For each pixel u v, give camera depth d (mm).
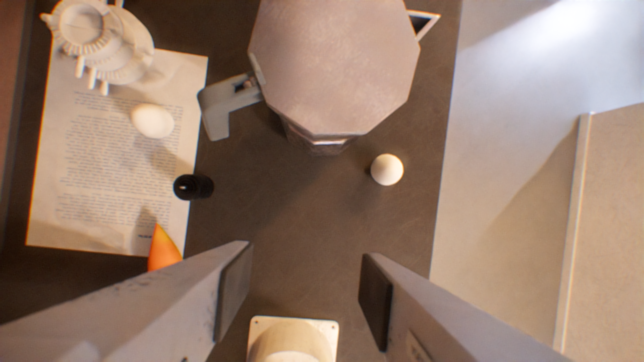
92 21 313
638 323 1024
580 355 1213
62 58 352
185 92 364
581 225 1279
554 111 1330
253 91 182
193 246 366
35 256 351
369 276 88
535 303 1326
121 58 330
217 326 67
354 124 184
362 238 384
